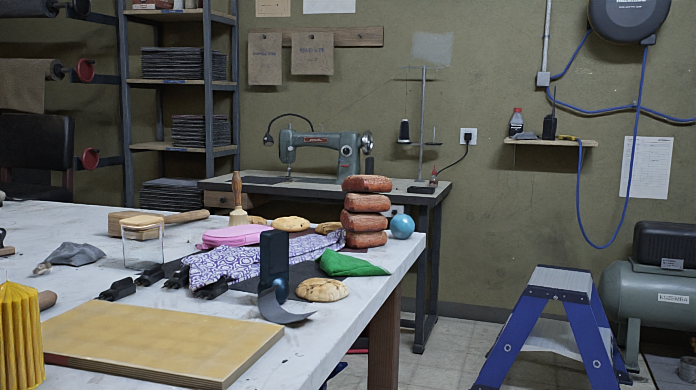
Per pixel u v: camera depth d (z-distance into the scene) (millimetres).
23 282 1126
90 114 3830
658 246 2680
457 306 3319
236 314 982
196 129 3271
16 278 1149
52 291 1001
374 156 3328
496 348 2410
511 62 3046
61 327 876
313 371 791
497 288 3239
